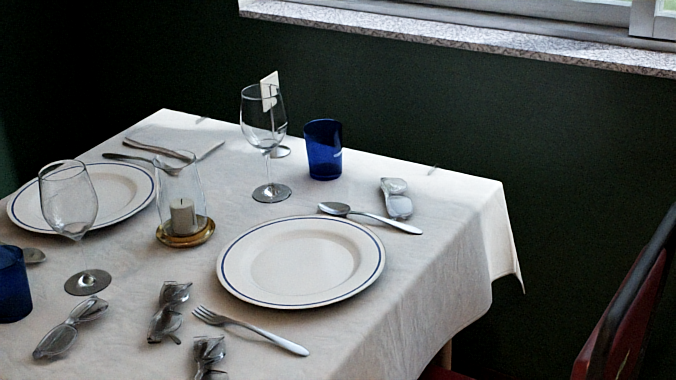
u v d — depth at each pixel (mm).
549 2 1877
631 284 1072
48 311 1407
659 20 1739
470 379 1641
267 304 1351
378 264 1427
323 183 1716
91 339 1339
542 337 2107
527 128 1884
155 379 1252
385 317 1360
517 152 1922
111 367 1280
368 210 1618
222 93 2297
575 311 2026
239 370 1257
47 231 1576
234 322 1334
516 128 1898
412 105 2009
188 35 2269
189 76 2331
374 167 1760
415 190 1671
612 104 1764
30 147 2405
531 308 2086
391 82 2011
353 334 1313
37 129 2413
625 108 1754
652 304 1311
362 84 2055
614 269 1925
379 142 2103
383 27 1966
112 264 1513
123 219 1641
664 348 1948
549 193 1926
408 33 1927
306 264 1464
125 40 2396
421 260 1469
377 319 1344
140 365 1279
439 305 1532
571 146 1850
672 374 1967
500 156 1948
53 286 1466
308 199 1666
